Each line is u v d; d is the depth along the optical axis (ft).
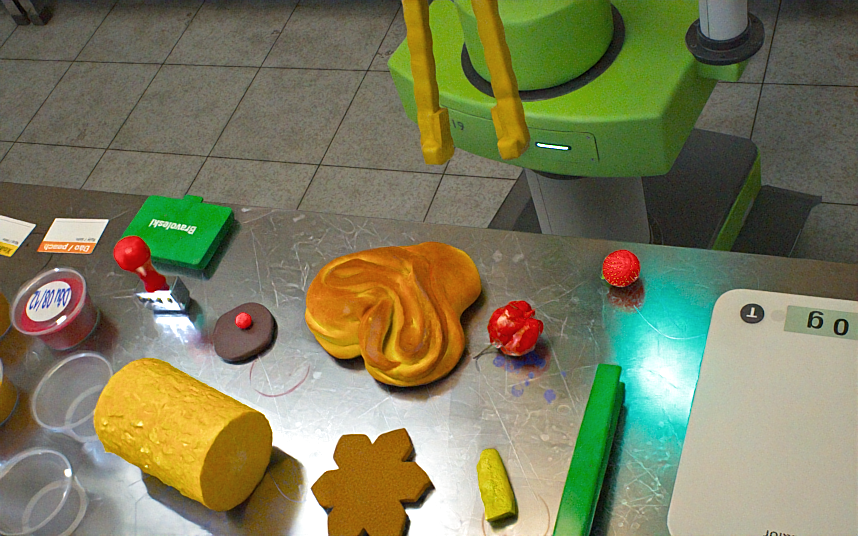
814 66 6.721
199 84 8.389
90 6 9.576
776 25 7.043
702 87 4.037
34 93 8.947
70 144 8.359
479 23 2.397
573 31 3.784
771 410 2.426
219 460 2.585
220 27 8.804
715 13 3.717
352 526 2.566
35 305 3.208
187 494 2.626
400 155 7.252
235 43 8.603
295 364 2.963
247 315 3.043
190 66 8.574
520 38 3.767
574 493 2.359
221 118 8.043
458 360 2.800
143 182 7.823
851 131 6.316
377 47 8.063
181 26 8.971
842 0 7.020
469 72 4.137
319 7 8.596
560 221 4.779
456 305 2.838
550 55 3.828
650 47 3.953
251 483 2.727
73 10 9.613
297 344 3.006
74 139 8.386
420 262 2.869
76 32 9.366
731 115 6.656
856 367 2.435
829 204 6.034
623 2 4.153
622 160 3.943
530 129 3.965
